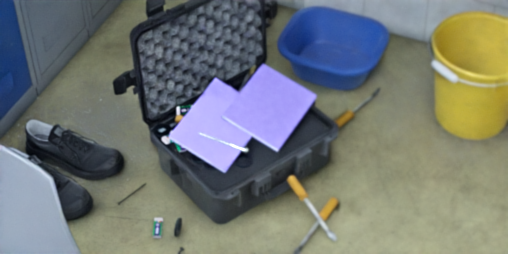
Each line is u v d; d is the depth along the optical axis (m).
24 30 2.744
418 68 2.800
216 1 2.461
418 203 2.427
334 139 2.636
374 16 2.929
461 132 2.556
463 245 2.307
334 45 2.919
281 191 2.471
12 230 1.745
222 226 2.467
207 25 2.503
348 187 2.502
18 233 1.737
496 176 2.452
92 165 2.627
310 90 2.793
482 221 2.351
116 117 2.819
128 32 3.103
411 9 2.834
